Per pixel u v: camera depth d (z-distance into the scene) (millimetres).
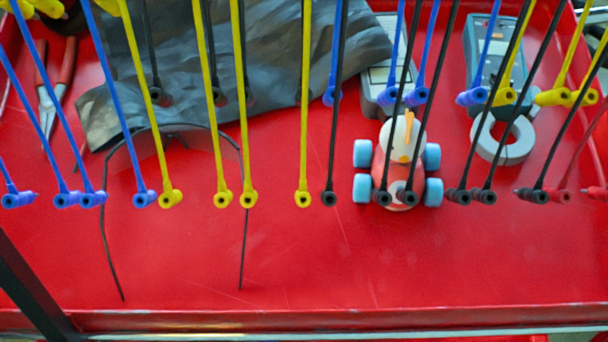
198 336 626
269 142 758
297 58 795
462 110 790
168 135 726
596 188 501
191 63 789
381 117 759
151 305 650
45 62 817
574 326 639
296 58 796
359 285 667
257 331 631
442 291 666
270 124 772
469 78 789
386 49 772
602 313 625
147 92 392
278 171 738
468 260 685
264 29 808
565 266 683
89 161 739
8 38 800
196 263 676
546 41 361
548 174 744
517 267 682
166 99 435
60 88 780
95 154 744
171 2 813
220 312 595
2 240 448
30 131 759
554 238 701
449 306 657
